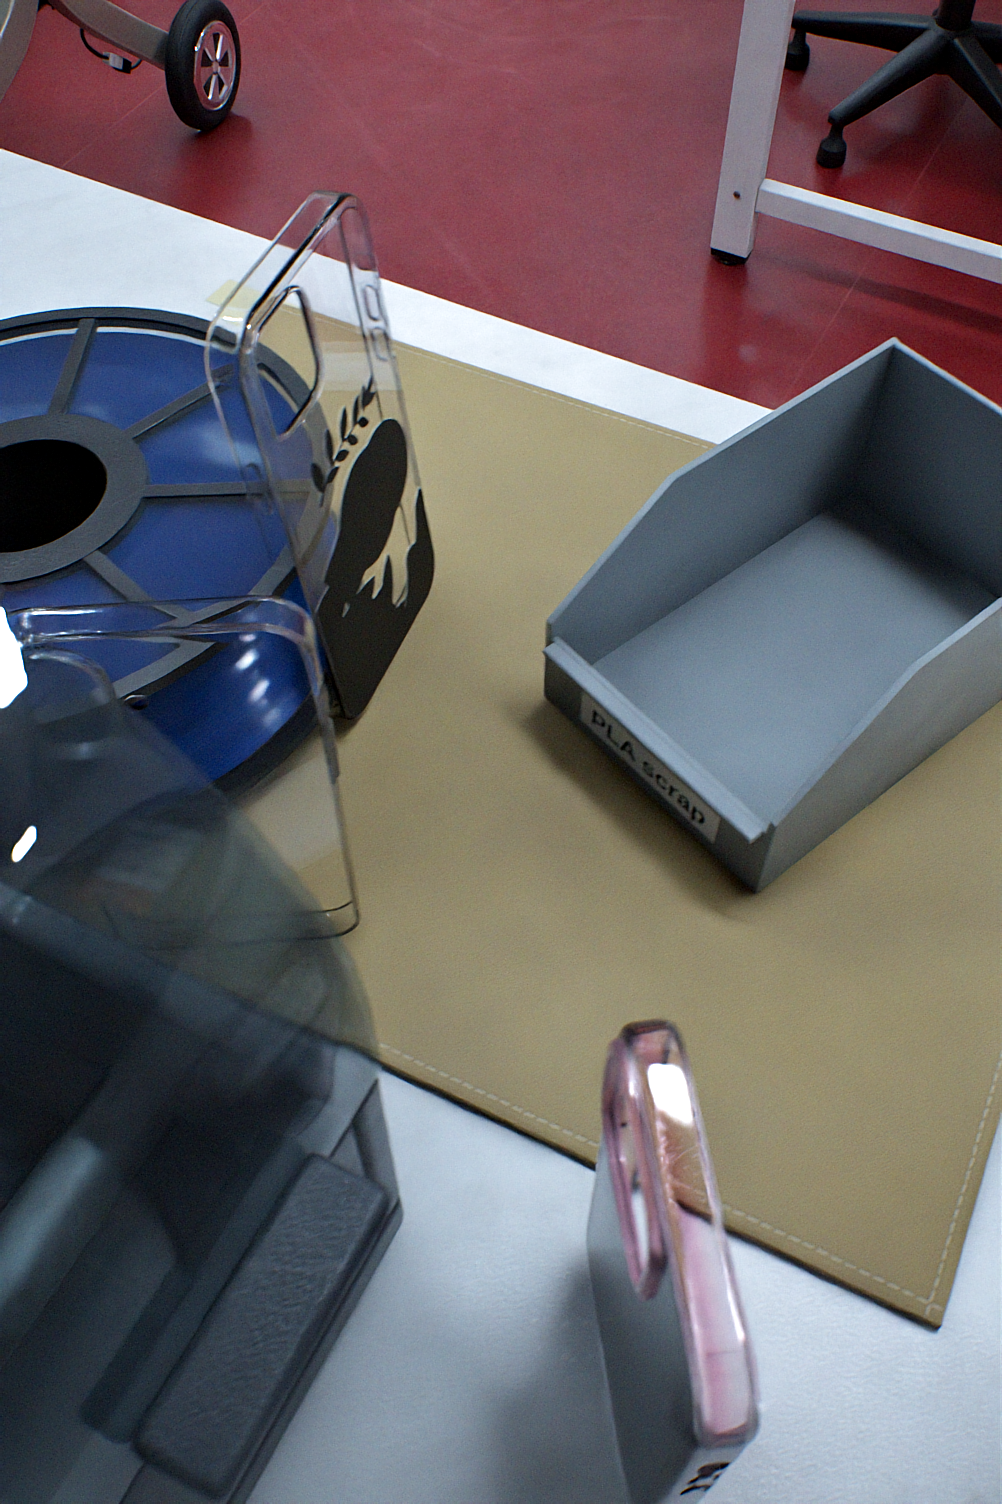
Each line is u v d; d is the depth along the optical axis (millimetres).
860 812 459
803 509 521
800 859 448
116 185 2222
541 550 527
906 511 521
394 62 2442
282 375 471
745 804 455
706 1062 407
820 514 533
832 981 423
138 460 450
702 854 449
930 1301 369
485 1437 353
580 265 2107
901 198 2210
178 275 631
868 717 401
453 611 509
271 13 2537
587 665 451
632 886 442
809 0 2572
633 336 2010
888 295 2067
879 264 2111
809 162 2268
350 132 2314
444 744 474
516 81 2408
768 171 2253
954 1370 363
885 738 421
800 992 421
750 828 415
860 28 2317
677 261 2114
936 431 488
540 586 516
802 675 487
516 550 527
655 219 2176
